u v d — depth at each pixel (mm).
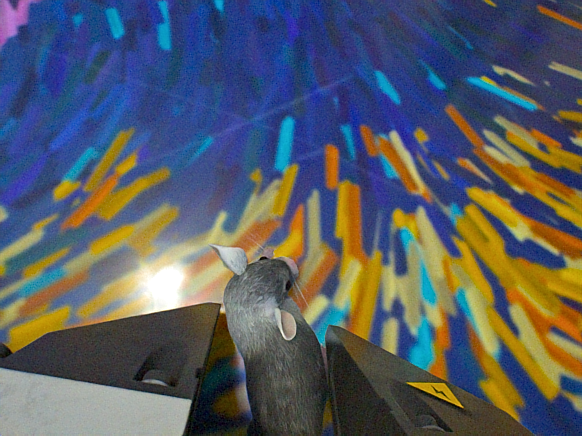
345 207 151
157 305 131
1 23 173
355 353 101
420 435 64
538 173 165
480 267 146
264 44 181
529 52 194
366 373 88
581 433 126
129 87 165
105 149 152
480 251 148
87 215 141
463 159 164
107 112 159
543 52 194
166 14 183
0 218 138
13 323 125
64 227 138
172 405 55
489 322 138
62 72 165
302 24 188
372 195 154
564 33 201
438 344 133
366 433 80
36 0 180
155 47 175
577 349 136
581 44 199
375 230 148
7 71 163
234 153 156
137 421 52
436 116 172
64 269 133
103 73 167
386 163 160
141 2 185
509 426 75
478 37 195
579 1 213
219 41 179
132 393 55
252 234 143
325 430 120
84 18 178
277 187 152
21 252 134
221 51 177
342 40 186
